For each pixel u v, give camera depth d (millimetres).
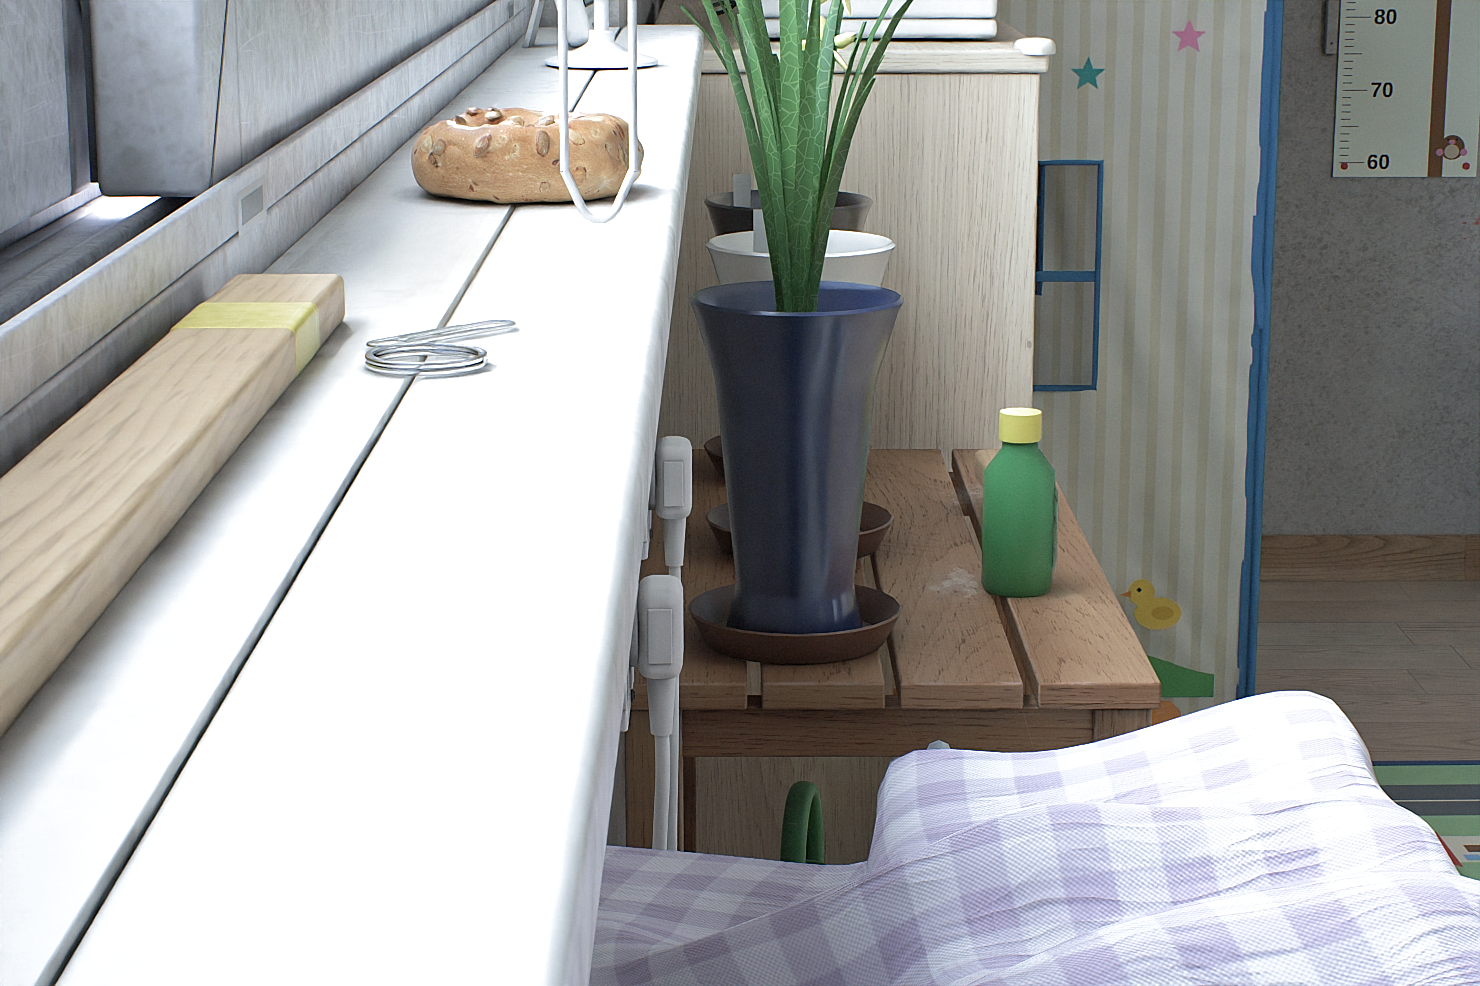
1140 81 3172
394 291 812
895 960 815
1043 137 3185
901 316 2168
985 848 819
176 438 546
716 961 829
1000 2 3152
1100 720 1560
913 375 2178
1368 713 3432
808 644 1573
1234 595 3310
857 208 1992
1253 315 3230
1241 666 3325
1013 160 2141
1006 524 1716
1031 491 1710
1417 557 4056
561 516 538
